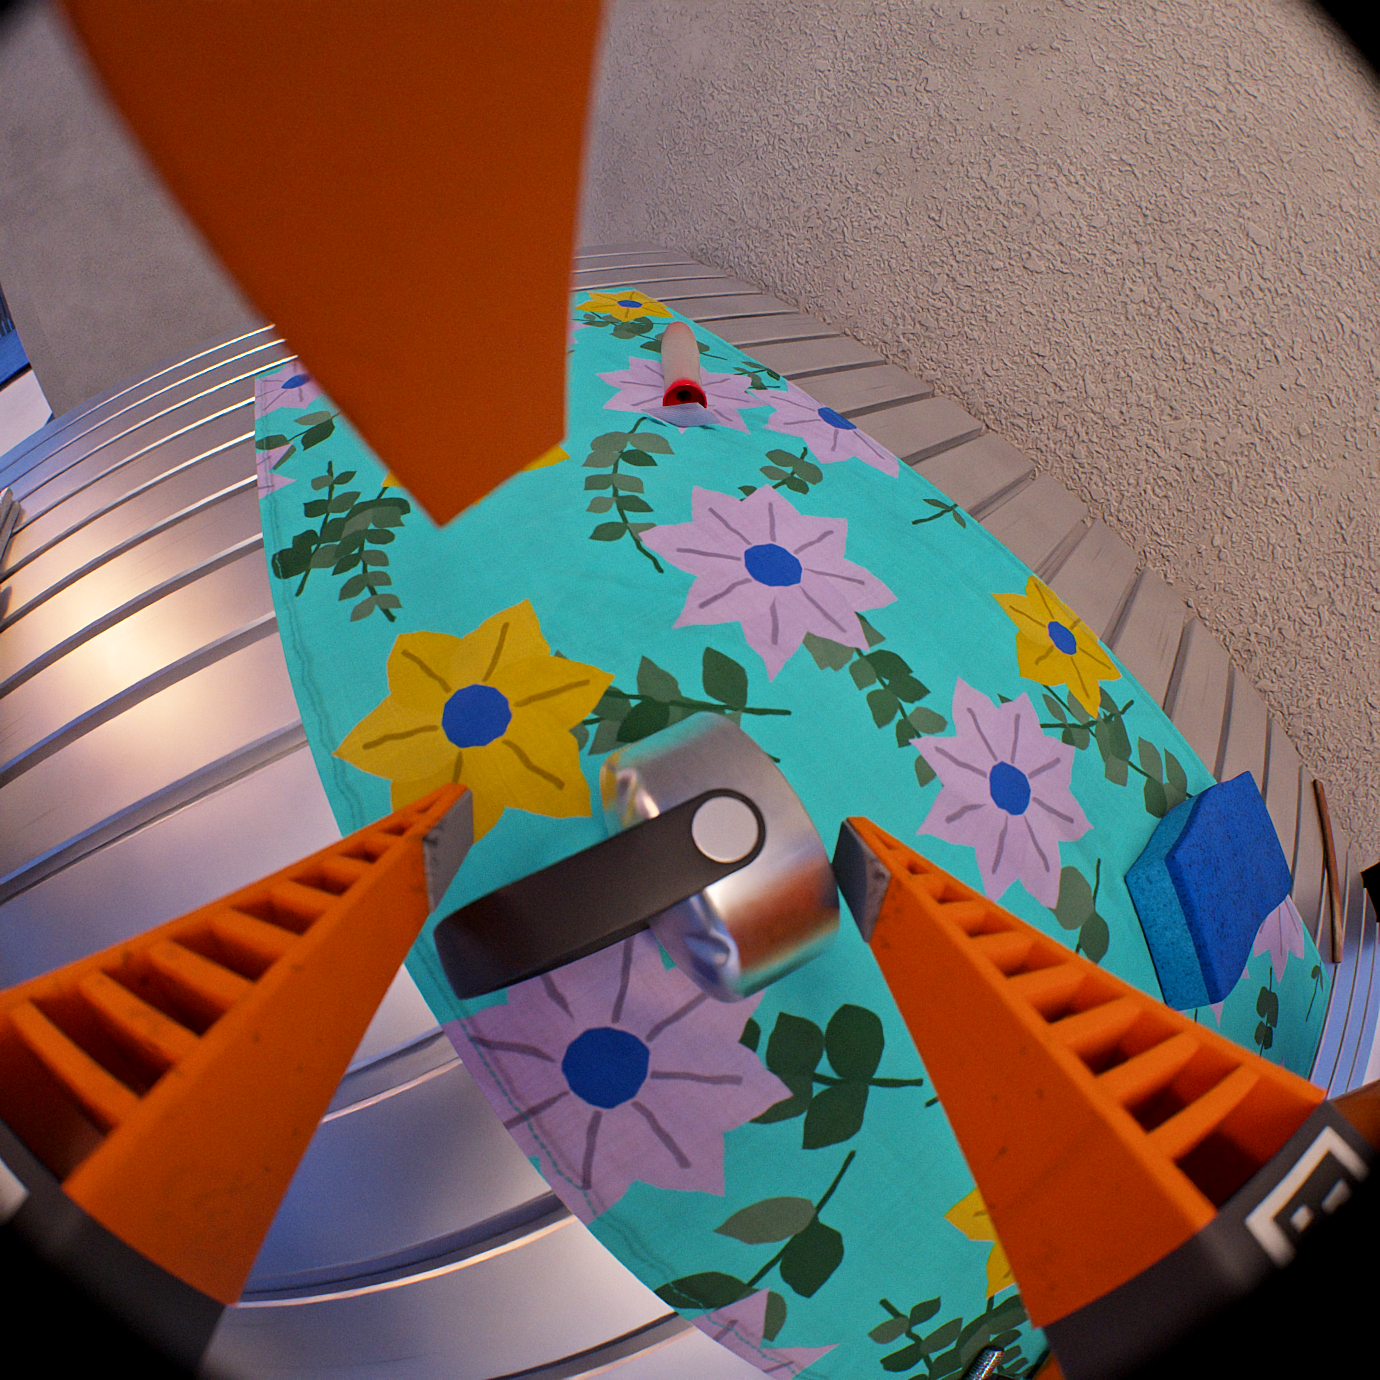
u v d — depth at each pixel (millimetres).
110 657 135
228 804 118
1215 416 213
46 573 150
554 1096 89
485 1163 75
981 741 164
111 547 167
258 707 139
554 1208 76
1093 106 163
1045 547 246
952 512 247
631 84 468
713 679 168
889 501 243
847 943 120
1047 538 252
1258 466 196
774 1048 101
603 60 471
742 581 196
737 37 331
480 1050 94
